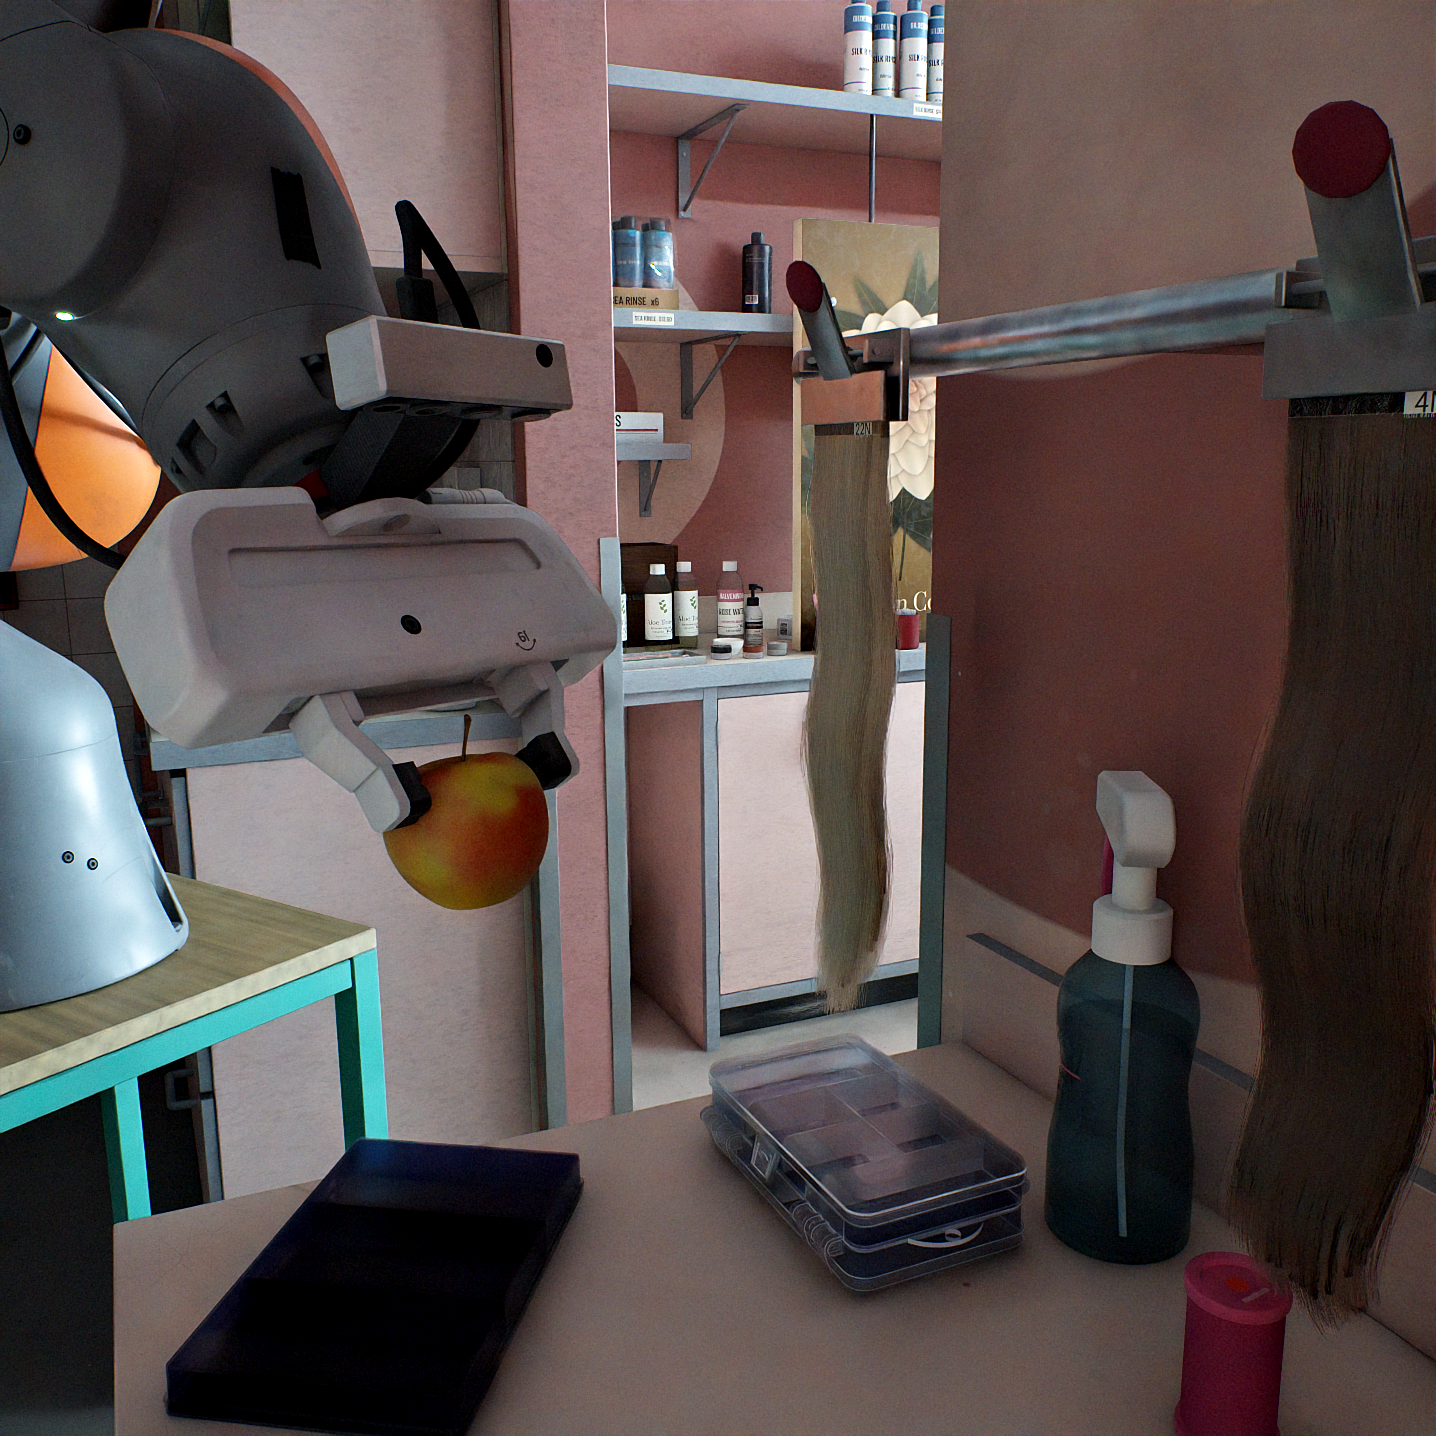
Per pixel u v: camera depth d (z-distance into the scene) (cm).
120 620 43.1
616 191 285.3
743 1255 60.9
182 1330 55.9
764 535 314.0
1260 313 40.7
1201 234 61.1
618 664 172.7
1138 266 64.9
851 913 65.7
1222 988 64.1
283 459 48.1
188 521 42.4
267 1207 65.1
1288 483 38.9
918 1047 90.1
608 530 169.1
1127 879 58.7
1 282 46.4
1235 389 60.1
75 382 83.9
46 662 91.1
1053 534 72.6
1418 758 35.7
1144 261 64.5
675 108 264.9
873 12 302.2
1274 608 59.1
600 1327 55.9
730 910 275.5
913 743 286.8
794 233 265.0
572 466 165.7
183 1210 64.9
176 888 110.8
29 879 87.2
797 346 268.0
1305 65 55.2
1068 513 71.3
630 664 257.0
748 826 273.7
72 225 44.9
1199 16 60.1
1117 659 68.8
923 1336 55.2
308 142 51.2
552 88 156.7
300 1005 95.9
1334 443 37.3
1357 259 34.9
